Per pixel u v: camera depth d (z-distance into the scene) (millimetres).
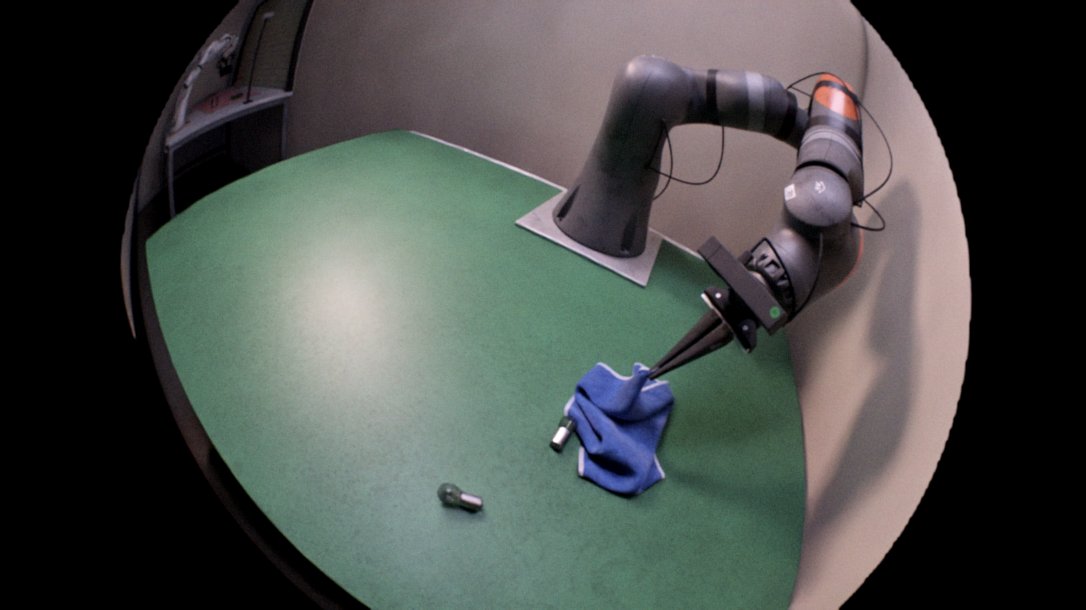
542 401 454
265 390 326
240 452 253
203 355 307
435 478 333
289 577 571
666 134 633
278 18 1221
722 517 368
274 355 366
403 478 321
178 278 361
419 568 250
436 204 770
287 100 1469
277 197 626
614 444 388
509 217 812
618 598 268
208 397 273
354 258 555
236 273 433
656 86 570
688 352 394
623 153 679
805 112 528
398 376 416
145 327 809
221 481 681
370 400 377
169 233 412
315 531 236
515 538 305
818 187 318
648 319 661
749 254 345
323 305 458
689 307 740
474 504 310
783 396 596
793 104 500
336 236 585
